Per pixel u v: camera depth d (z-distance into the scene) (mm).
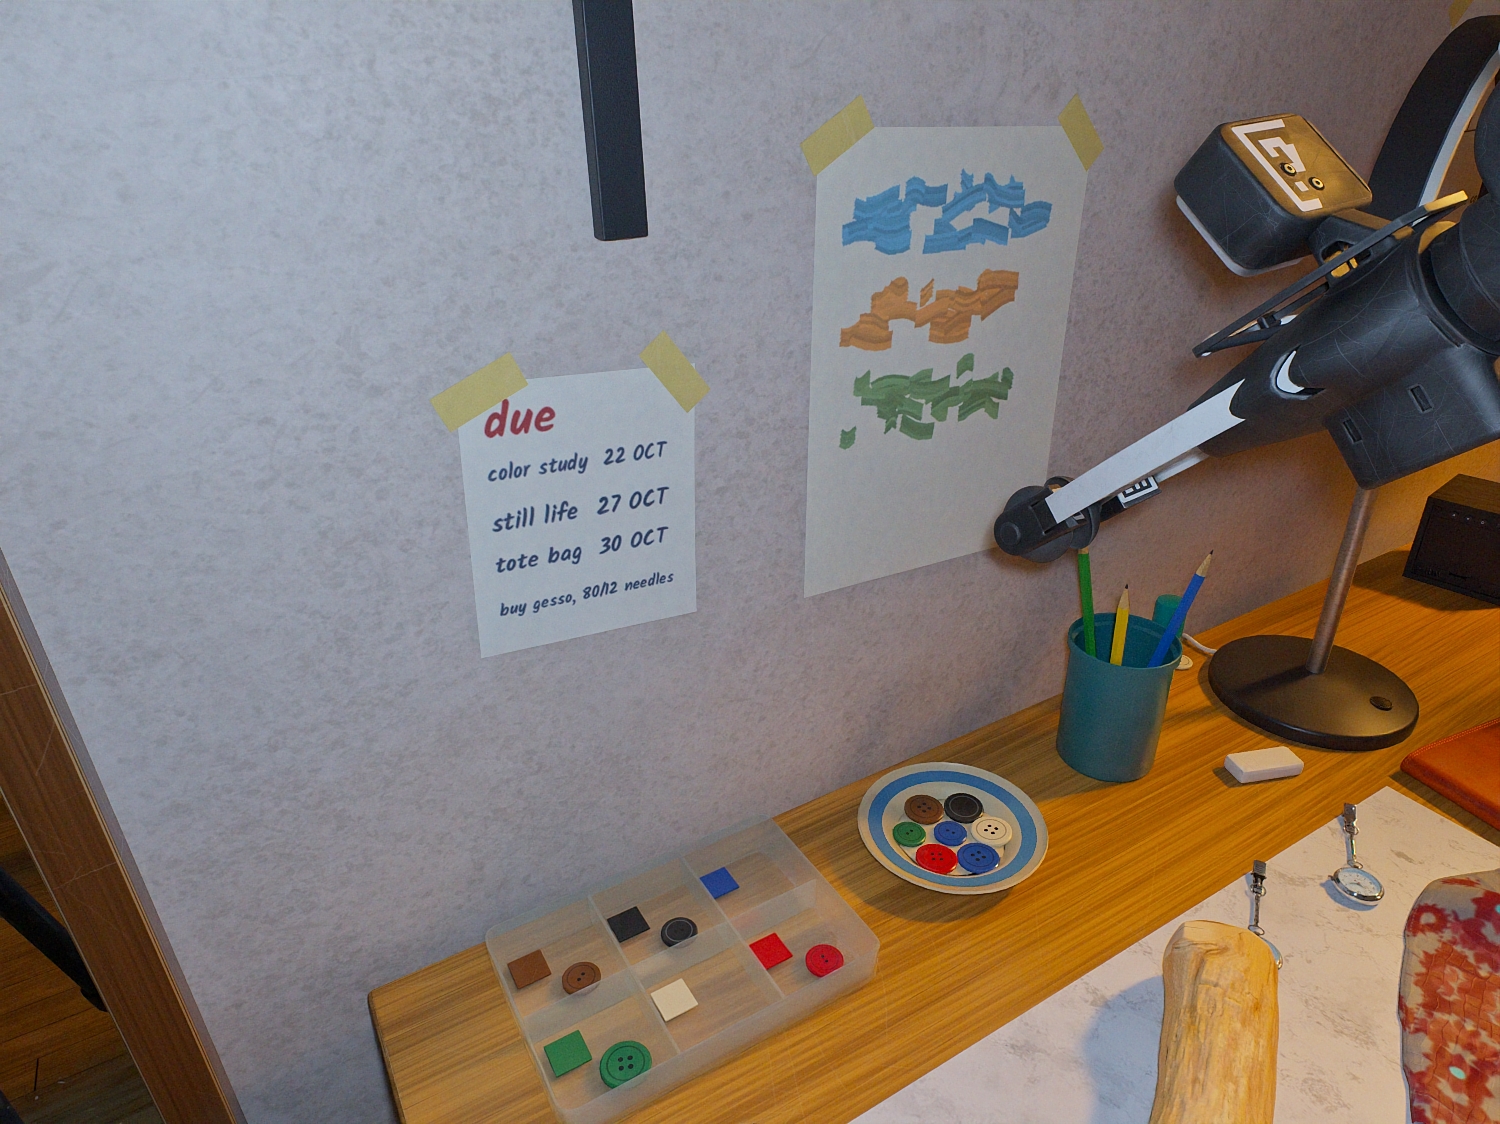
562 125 433
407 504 464
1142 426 737
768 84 476
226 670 451
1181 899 585
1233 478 832
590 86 420
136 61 349
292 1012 544
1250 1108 420
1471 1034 496
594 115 425
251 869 497
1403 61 728
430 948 578
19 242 352
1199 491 812
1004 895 591
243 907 503
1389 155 530
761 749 659
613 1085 477
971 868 599
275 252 395
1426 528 920
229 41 360
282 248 395
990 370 628
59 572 399
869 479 610
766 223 505
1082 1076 482
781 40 470
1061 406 681
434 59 397
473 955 559
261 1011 533
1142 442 380
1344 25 678
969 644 732
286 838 500
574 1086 484
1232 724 740
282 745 479
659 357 502
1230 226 327
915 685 718
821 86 491
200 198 374
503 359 460
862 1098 475
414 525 470
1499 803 630
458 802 547
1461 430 293
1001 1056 493
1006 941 559
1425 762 670
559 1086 485
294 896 516
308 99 380
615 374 493
